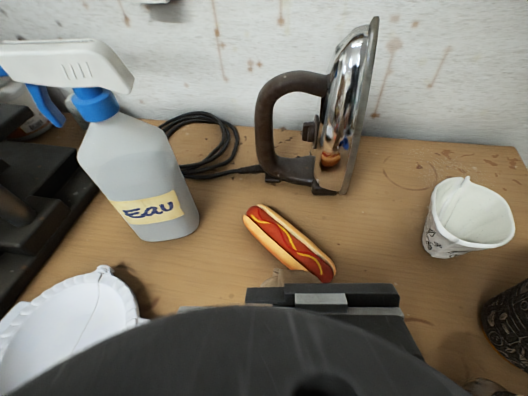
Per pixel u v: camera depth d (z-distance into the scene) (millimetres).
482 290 330
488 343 297
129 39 488
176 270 371
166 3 430
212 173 481
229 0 408
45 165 447
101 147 268
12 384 291
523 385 275
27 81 222
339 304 118
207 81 521
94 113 245
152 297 350
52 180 438
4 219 361
